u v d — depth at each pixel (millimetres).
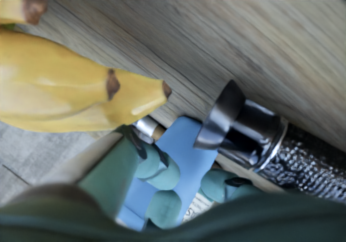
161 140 175
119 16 110
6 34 64
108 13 114
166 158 123
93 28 147
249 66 81
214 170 137
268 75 78
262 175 85
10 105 62
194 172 162
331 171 71
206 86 117
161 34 100
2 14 55
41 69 59
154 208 126
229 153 86
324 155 74
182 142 166
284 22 56
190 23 81
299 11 50
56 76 60
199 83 120
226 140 83
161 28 96
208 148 90
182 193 156
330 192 71
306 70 64
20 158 532
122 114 93
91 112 91
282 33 59
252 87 91
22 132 541
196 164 163
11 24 160
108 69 68
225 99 80
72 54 66
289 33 57
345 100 64
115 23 120
